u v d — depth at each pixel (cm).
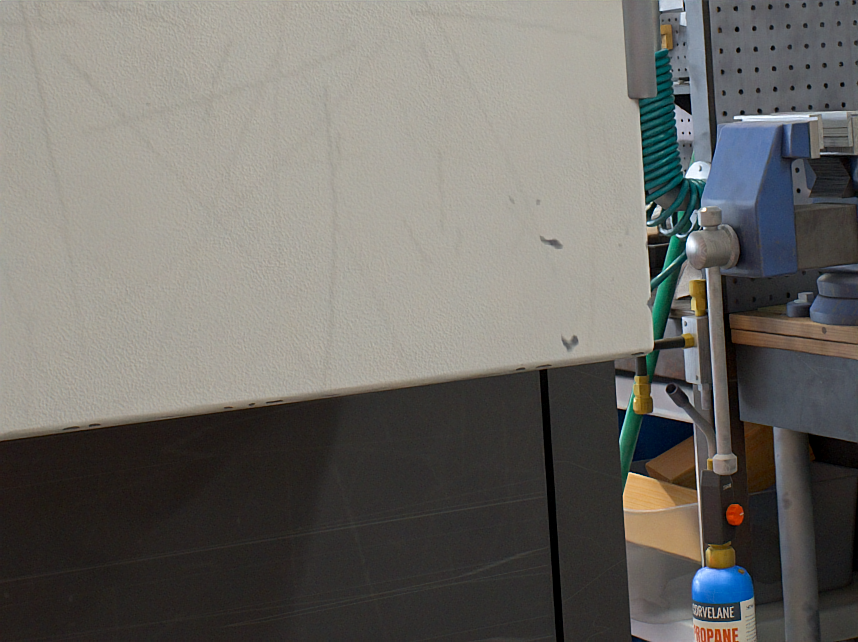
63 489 52.6
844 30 286.9
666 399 293.2
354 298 40.9
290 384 40.3
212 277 39.7
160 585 53.6
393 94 41.3
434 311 41.6
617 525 59.5
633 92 43.6
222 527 54.4
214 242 39.7
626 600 59.5
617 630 59.4
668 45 462.1
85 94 38.7
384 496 56.3
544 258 42.7
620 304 43.4
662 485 301.6
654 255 330.6
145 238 39.1
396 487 56.5
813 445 319.3
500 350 42.2
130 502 53.3
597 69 43.3
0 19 38.0
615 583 59.4
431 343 41.6
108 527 53.1
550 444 58.7
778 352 270.1
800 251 254.6
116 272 38.9
